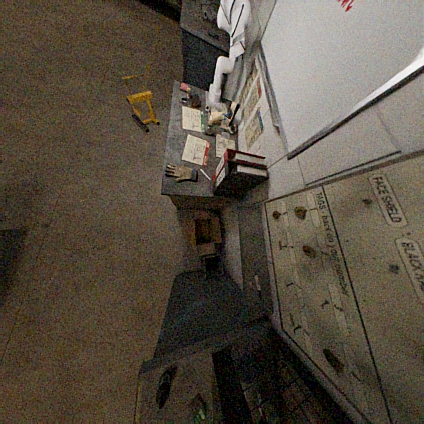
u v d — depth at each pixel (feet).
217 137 3.025
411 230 0.637
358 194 0.852
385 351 0.702
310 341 1.136
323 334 1.031
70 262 3.153
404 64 0.698
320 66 1.178
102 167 4.043
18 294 2.701
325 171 1.143
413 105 0.683
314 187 1.168
